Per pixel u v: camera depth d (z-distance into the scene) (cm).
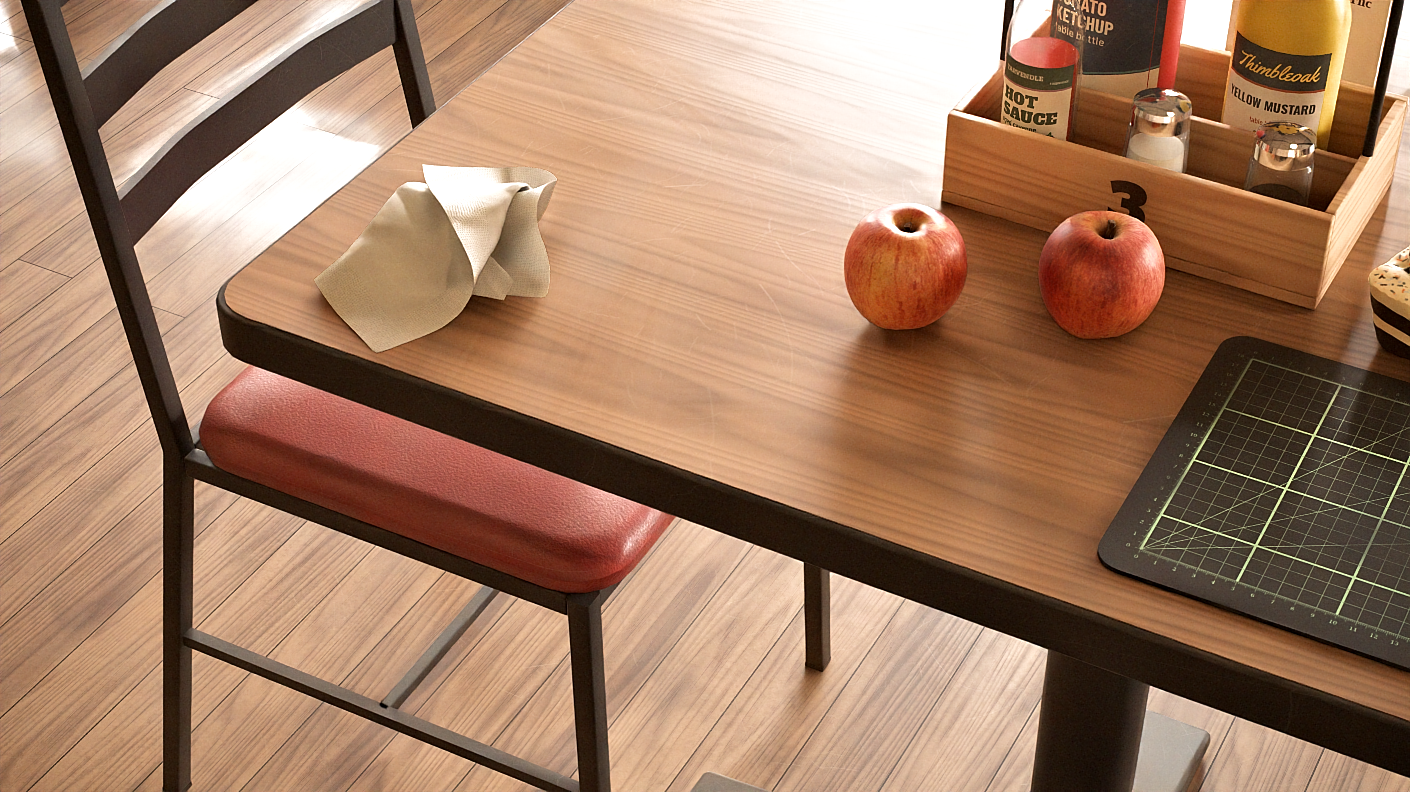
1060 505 117.0
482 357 127.1
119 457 238.4
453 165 143.1
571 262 134.5
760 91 150.2
